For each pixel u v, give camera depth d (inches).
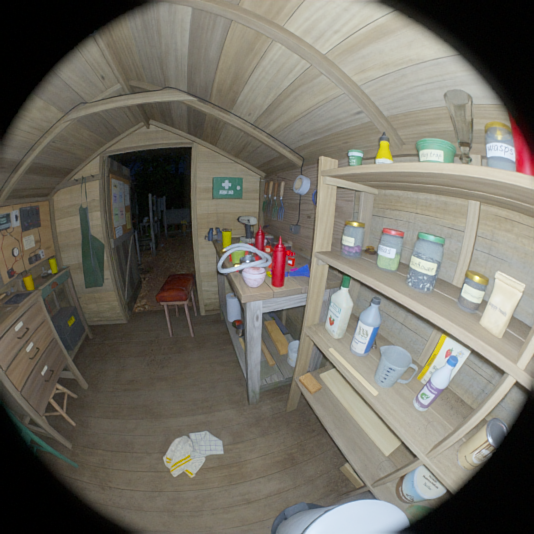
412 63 6.94
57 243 47.69
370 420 23.22
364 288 32.74
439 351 15.12
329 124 25.08
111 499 10.49
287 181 52.24
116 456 20.99
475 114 6.53
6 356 10.21
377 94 13.88
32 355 17.78
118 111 32.18
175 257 165.80
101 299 63.48
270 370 44.79
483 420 7.54
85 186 45.11
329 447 30.02
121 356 51.48
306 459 27.82
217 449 29.67
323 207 23.88
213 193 62.14
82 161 41.84
